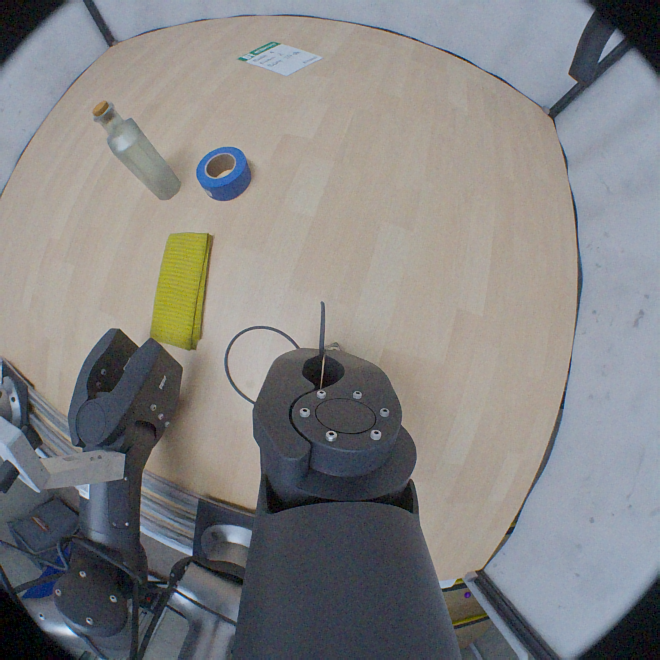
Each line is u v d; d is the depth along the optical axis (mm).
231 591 162
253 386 304
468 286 328
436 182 335
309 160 323
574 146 336
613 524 126
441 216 331
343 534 57
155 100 314
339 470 83
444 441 315
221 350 303
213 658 75
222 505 285
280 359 147
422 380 317
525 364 330
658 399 137
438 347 321
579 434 279
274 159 320
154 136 310
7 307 269
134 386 180
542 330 336
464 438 318
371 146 331
